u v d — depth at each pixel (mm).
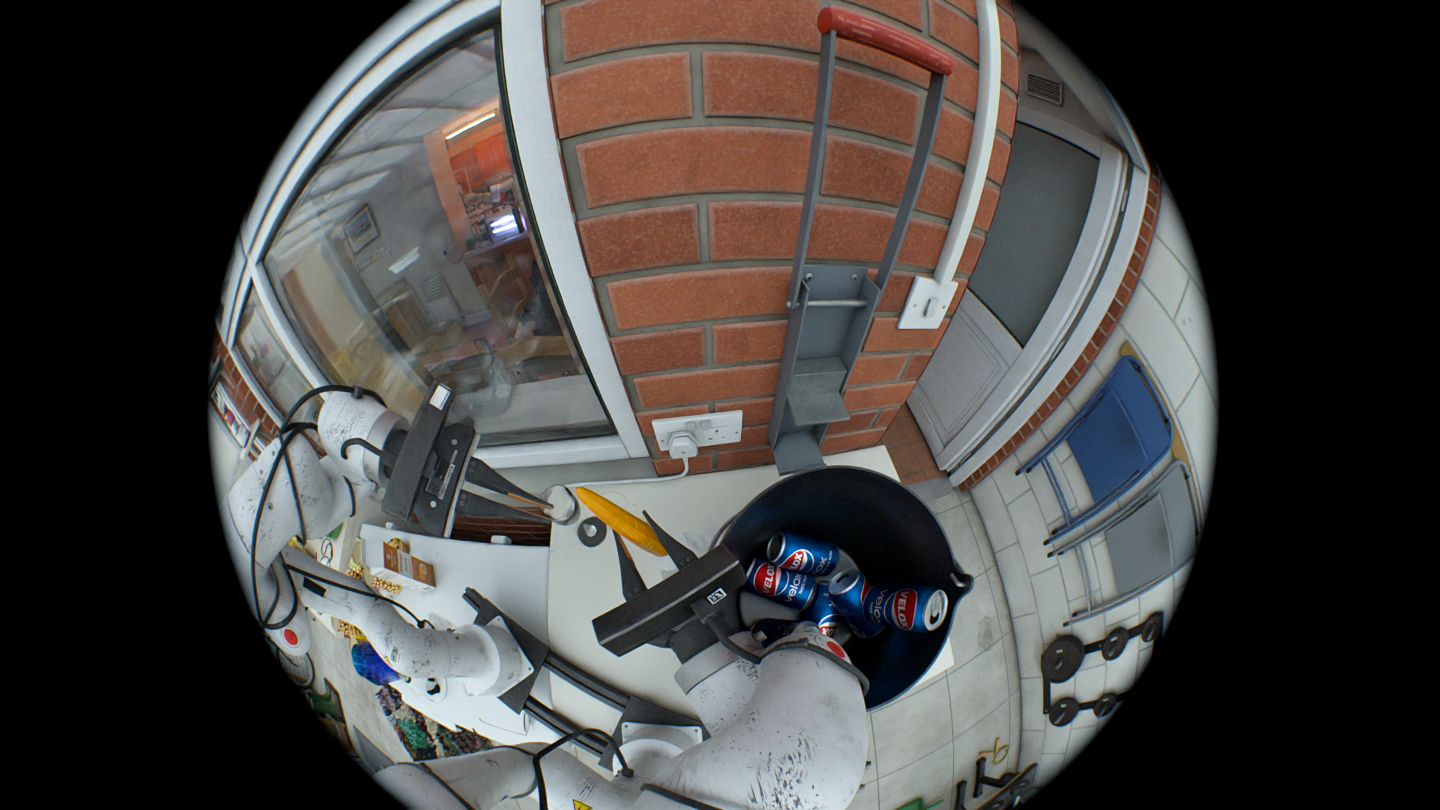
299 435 88
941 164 207
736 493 619
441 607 448
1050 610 624
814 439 554
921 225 269
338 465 140
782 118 187
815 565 452
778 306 352
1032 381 900
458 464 228
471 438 251
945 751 488
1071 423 688
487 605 415
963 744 471
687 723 313
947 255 285
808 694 104
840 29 84
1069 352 635
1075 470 677
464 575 515
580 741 274
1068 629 448
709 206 252
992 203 228
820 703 97
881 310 368
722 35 120
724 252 292
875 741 669
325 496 113
